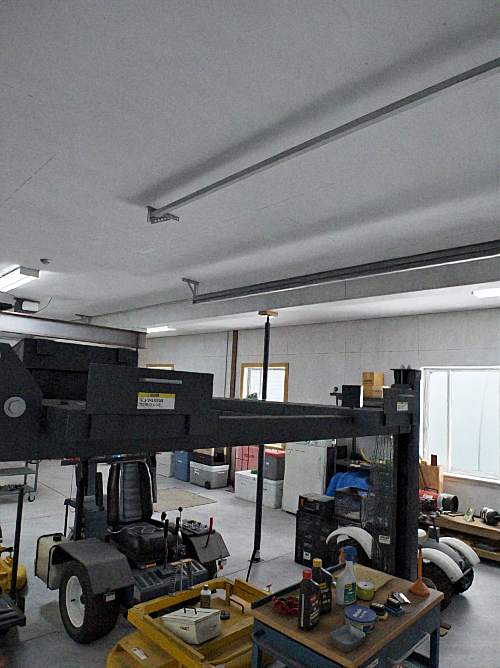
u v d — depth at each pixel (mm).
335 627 1813
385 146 2073
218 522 5962
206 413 1307
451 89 1560
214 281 4922
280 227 3196
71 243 3803
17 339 9812
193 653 2292
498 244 2729
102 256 4157
